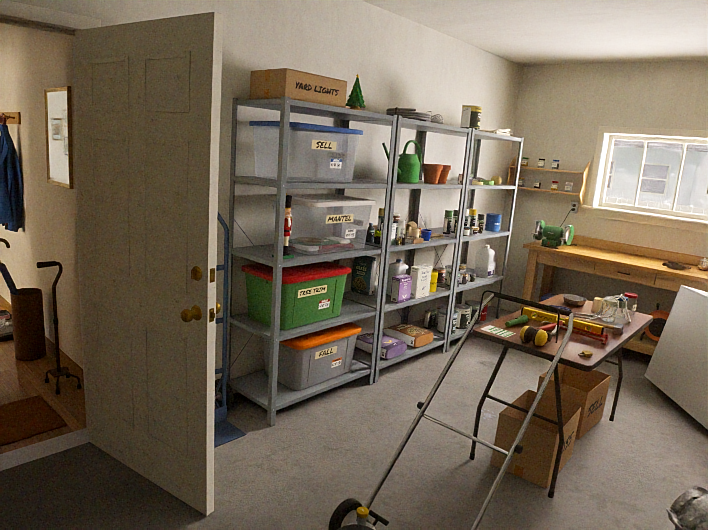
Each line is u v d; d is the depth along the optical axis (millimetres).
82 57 2209
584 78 4901
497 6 3339
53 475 2364
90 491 2284
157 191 2052
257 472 2540
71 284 3259
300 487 2453
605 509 2436
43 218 3509
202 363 2051
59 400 3044
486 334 2599
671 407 3583
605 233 4934
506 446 2688
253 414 3093
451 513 2347
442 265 4879
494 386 3742
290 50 3119
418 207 4364
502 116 5209
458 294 5221
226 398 3025
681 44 3792
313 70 3284
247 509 2270
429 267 3920
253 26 2896
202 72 1829
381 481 2127
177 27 1867
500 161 5361
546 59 4865
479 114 4034
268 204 3236
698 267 4251
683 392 3473
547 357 2393
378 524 2242
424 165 3815
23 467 2396
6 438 2597
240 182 3048
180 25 1857
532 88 5257
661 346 3852
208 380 2060
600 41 3977
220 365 3206
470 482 2590
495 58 4892
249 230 3167
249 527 2160
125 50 2044
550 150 5206
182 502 2275
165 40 1911
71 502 2200
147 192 2088
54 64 3091
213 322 2028
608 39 3890
